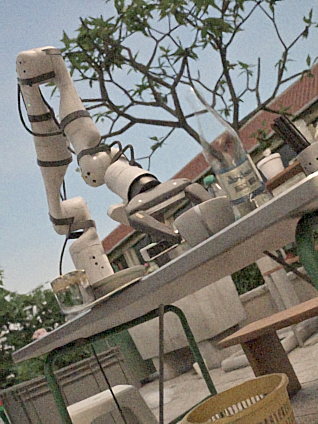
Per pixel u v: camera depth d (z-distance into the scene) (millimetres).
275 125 897
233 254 592
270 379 867
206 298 2759
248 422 701
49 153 1013
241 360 2309
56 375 1823
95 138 914
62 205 1113
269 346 1392
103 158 891
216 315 2746
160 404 1050
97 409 1161
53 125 990
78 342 1007
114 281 891
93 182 889
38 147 1013
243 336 1324
